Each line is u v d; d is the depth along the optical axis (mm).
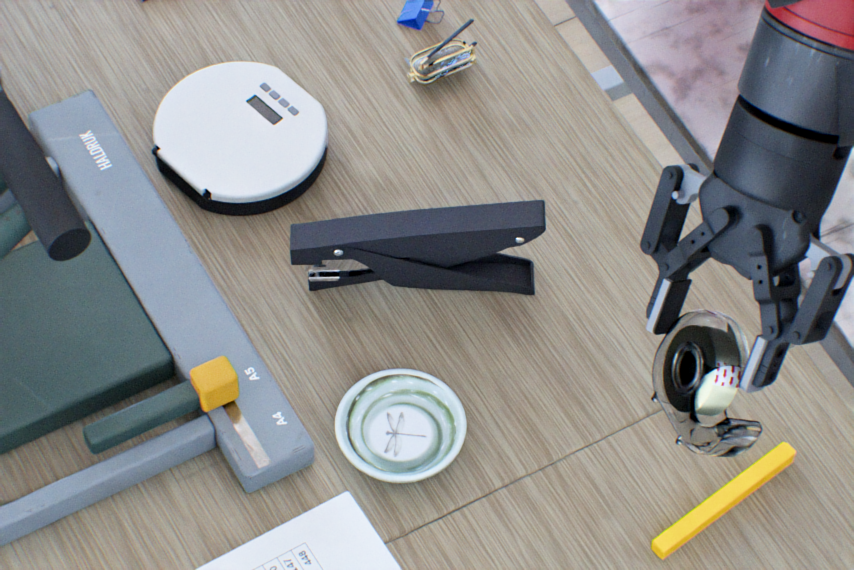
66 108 1914
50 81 1968
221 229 1887
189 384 1744
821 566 1728
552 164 1931
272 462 1732
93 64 1979
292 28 2007
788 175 1425
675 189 1502
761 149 1425
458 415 1768
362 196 1909
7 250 1656
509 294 1858
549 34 2010
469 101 1967
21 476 1755
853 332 1896
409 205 1905
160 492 1750
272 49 1994
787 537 1741
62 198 1634
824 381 1818
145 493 1749
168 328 1796
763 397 1809
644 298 1858
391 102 1964
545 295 1858
